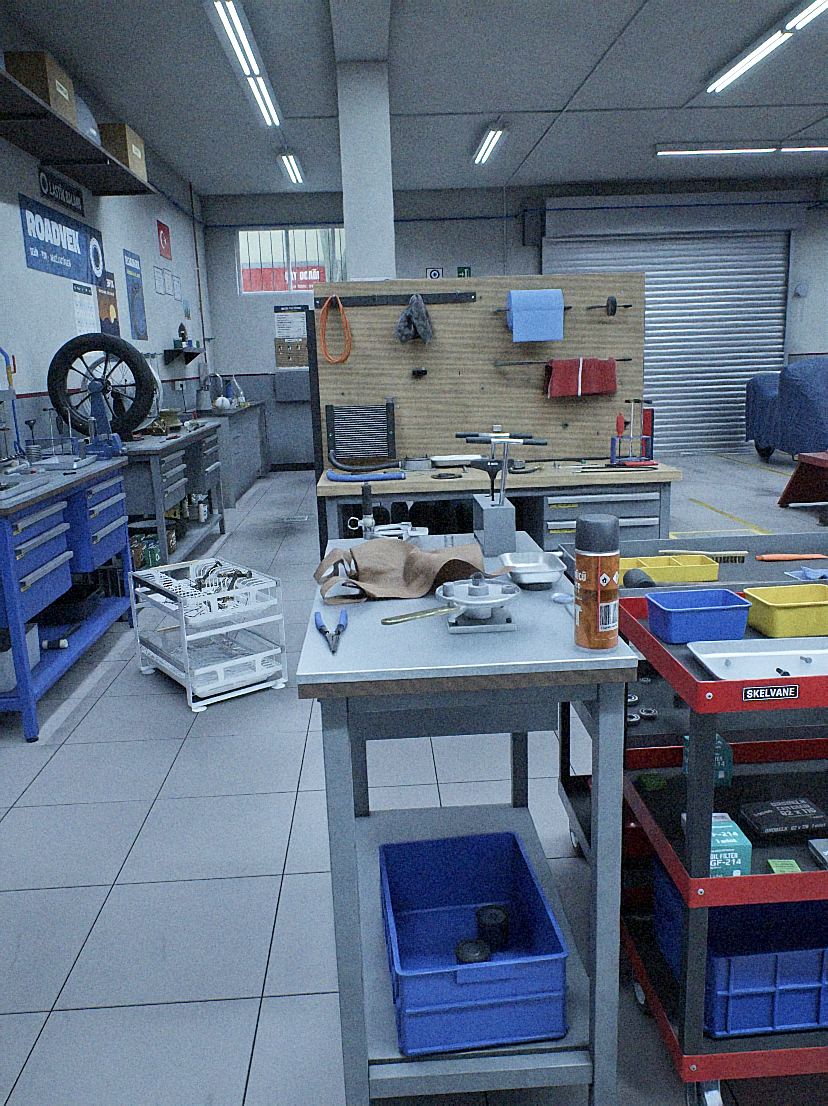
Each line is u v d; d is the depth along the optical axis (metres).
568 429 3.717
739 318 10.602
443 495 3.280
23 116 4.162
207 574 3.785
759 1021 1.471
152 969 1.938
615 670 1.248
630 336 3.643
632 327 3.635
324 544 3.927
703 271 10.469
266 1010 1.802
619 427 3.479
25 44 4.950
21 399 4.669
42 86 4.222
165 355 7.911
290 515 7.648
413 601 1.568
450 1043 1.456
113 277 6.452
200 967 1.939
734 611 1.525
